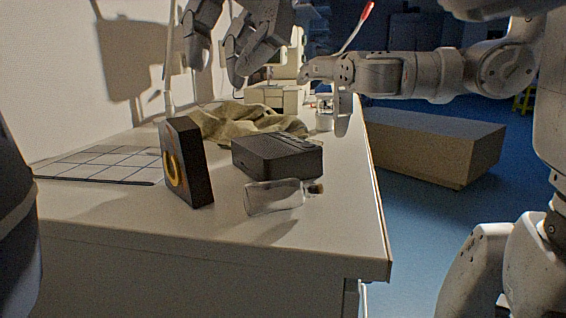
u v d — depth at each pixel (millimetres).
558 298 255
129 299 393
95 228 362
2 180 155
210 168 536
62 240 384
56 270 406
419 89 379
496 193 2132
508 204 1976
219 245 330
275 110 1068
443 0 125
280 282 332
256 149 479
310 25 4514
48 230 381
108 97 754
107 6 731
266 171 441
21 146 552
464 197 2083
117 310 406
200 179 394
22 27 539
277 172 446
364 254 302
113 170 516
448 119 2570
